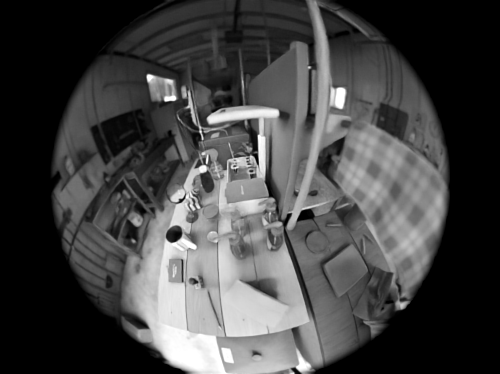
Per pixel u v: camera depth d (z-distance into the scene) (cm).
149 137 204.9
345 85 135.8
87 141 42.1
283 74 23.1
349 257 29.8
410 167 5.2
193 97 72.8
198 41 122.9
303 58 15.0
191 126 466.8
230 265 34.8
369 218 16.2
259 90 48.9
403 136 58.4
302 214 89.0
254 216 51.4
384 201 10.9
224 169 81.0
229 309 21.9
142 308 38.1
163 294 22.0
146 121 185.5
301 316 17.5
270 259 35.8
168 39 74.2
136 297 46.5
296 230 45.7
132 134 144.3
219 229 47.0
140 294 52.9
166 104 193.9
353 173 17.1
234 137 67.6
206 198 62.1
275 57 291.7
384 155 9.7
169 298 21.5
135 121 146.5
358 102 126.7
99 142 66.6
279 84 27.5
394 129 68.3
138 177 115.7
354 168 16.6
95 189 64.0
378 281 15.3
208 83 108.3
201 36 103.5
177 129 227.3
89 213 38.9
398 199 7.6
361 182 15.5
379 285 13.8
